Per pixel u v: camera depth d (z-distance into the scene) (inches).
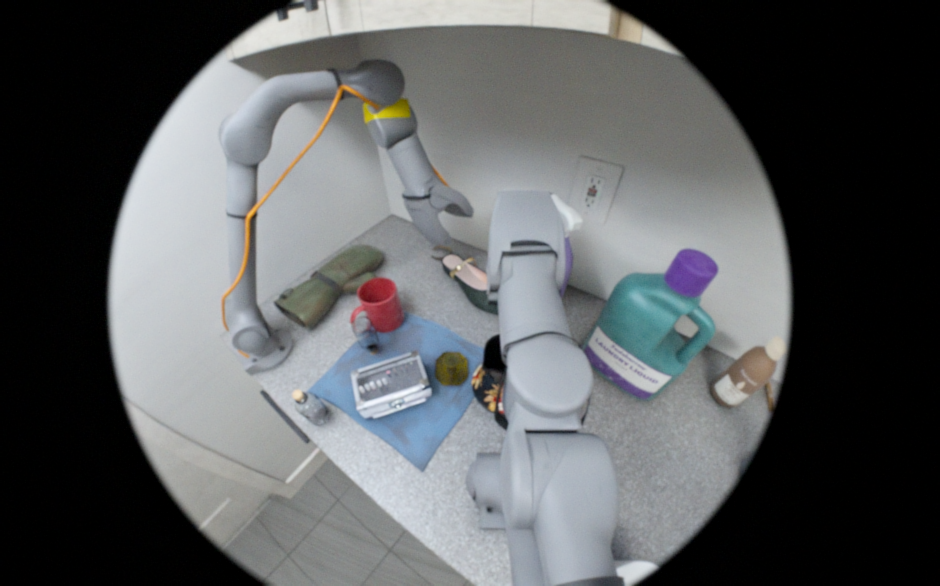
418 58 22.50
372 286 25.34
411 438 19.69
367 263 29.51
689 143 15.71
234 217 16.56
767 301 17.75
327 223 31.53
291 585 36.91
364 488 17.67
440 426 20.14
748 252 17.03
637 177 19.00
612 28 6.48
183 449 26.33
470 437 19.61
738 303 19.46
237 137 13.70
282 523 43.61
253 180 16.52
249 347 20.66
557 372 8.58
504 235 12.75
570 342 9.96
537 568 8.23
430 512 16.67
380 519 44.34
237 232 17.17
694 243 19.21
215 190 21.16
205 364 26.27
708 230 18.08
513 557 9.23
